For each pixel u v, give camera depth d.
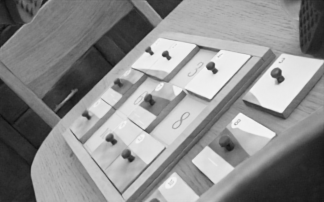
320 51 0.136
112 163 0.490
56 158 0.652
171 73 0.566
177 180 0.397
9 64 1.034
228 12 0.616
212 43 0.546
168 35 0.669
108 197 0.448
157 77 0.580
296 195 0.100
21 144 2.092
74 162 0.599
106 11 1.099
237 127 0.394
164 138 0.474
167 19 0.769
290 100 0.371
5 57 1.029
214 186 0.102
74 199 0.522
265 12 0.540
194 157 0.423
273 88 0.399
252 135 0.372
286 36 0.467
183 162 0.429
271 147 0.099
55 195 0.564
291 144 0.096
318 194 0.100
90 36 1.106
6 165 2.091
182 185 0.387
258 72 0.448
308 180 0.098
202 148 0.425
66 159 0.624
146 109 0.531
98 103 0.654
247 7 0.586
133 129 0.516
